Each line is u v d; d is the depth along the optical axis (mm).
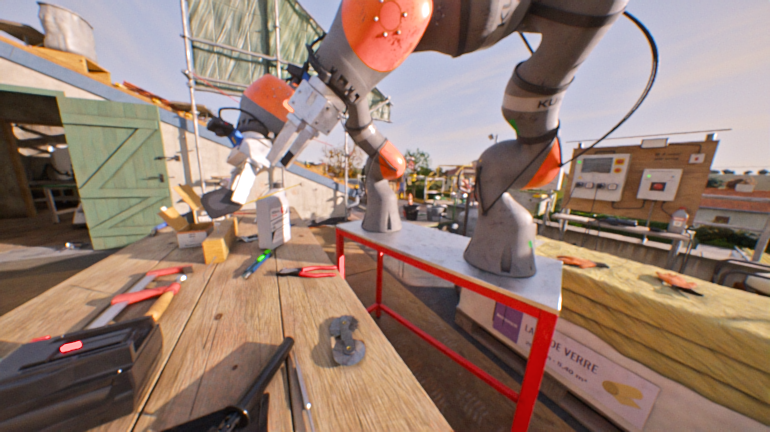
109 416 222
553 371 964
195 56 2691
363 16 258
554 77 409
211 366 301
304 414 246
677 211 1692
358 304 465
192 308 426
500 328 1191
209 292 484
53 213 3519
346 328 377
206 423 230
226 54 2869
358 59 283
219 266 616
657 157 1807
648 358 707
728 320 600
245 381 282
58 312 389
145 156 2523
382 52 286
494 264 624
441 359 1191
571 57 372
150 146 2524
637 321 734
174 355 315
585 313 863
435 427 237
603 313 813
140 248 722
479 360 1187
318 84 304
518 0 294
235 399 258
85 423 212
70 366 207
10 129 3604
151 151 2537
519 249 608
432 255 756
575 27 336
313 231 3653
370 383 288
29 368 196
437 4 320
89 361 215
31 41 2337
